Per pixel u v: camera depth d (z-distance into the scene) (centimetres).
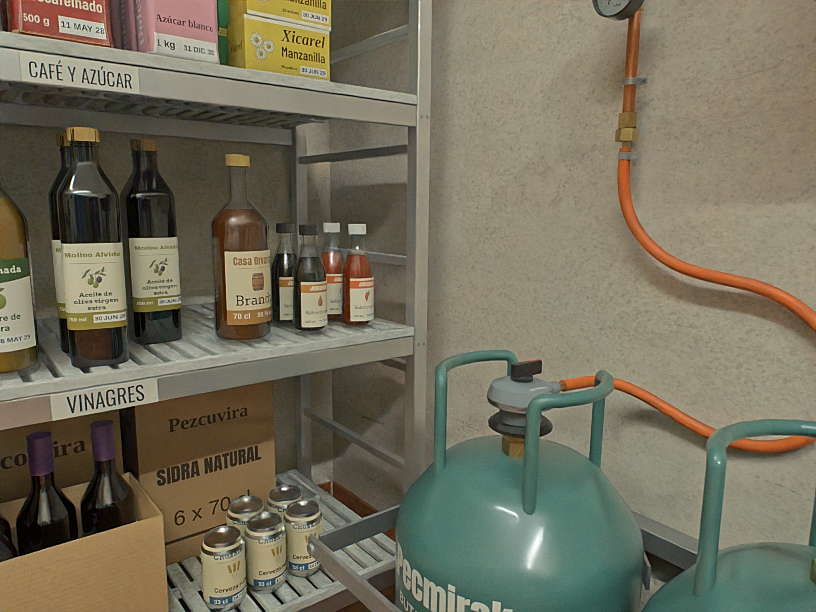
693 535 78.0
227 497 110.1
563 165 88.4
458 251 107.8
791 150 65.1
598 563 62.6
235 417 108.9
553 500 64.9
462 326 108.8
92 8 69.7
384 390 130.2
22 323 69.8
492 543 63.0
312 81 85.0
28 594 73.8
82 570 77.3
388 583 107.5
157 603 84.1
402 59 115.0
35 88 88.6
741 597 47.9
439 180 110.0
